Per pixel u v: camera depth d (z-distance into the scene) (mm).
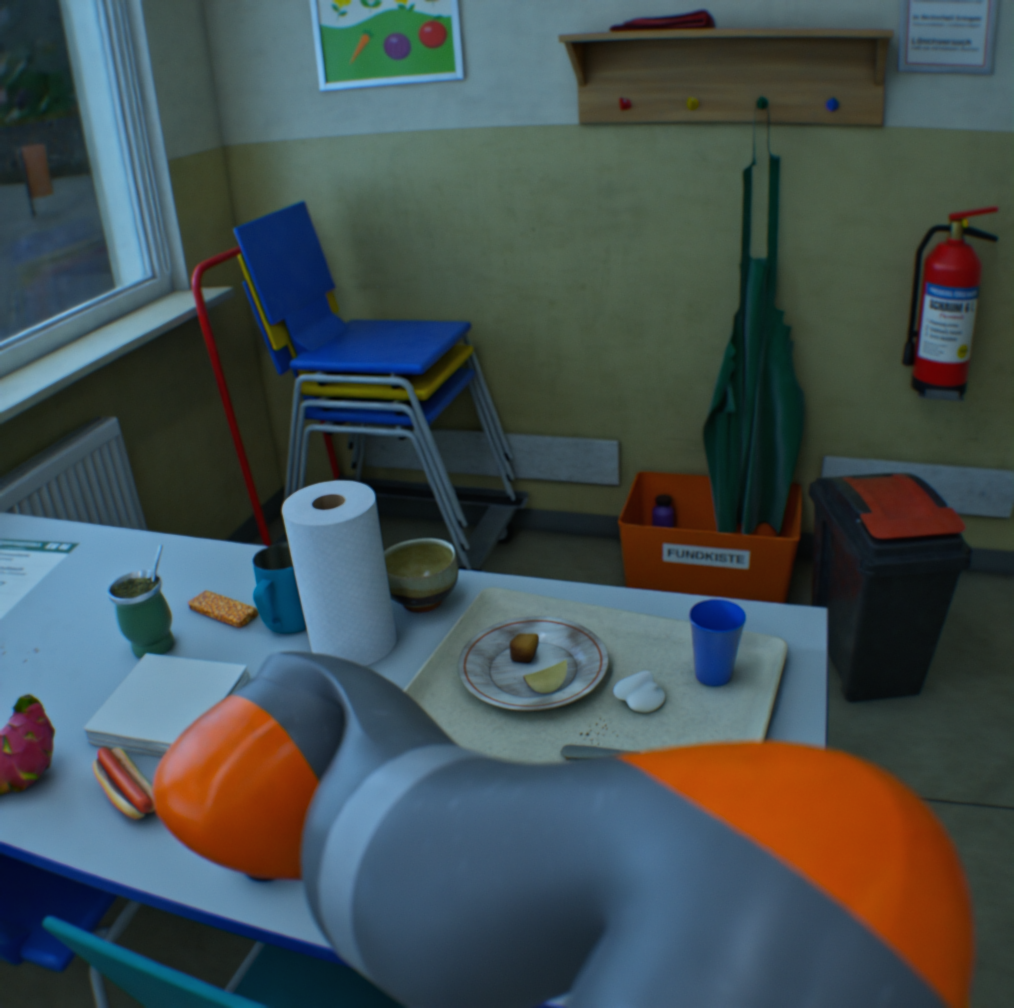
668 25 2029
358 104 2520
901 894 276
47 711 1177
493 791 404
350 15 2397
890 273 2312
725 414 2544
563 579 2751
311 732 575
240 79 2581
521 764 433
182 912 893
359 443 2965
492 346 2764
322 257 2645
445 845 393
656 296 2540
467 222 2600
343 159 2614
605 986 289
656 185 2393
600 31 2240
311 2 2398
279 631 1315
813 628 1248
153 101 2373
